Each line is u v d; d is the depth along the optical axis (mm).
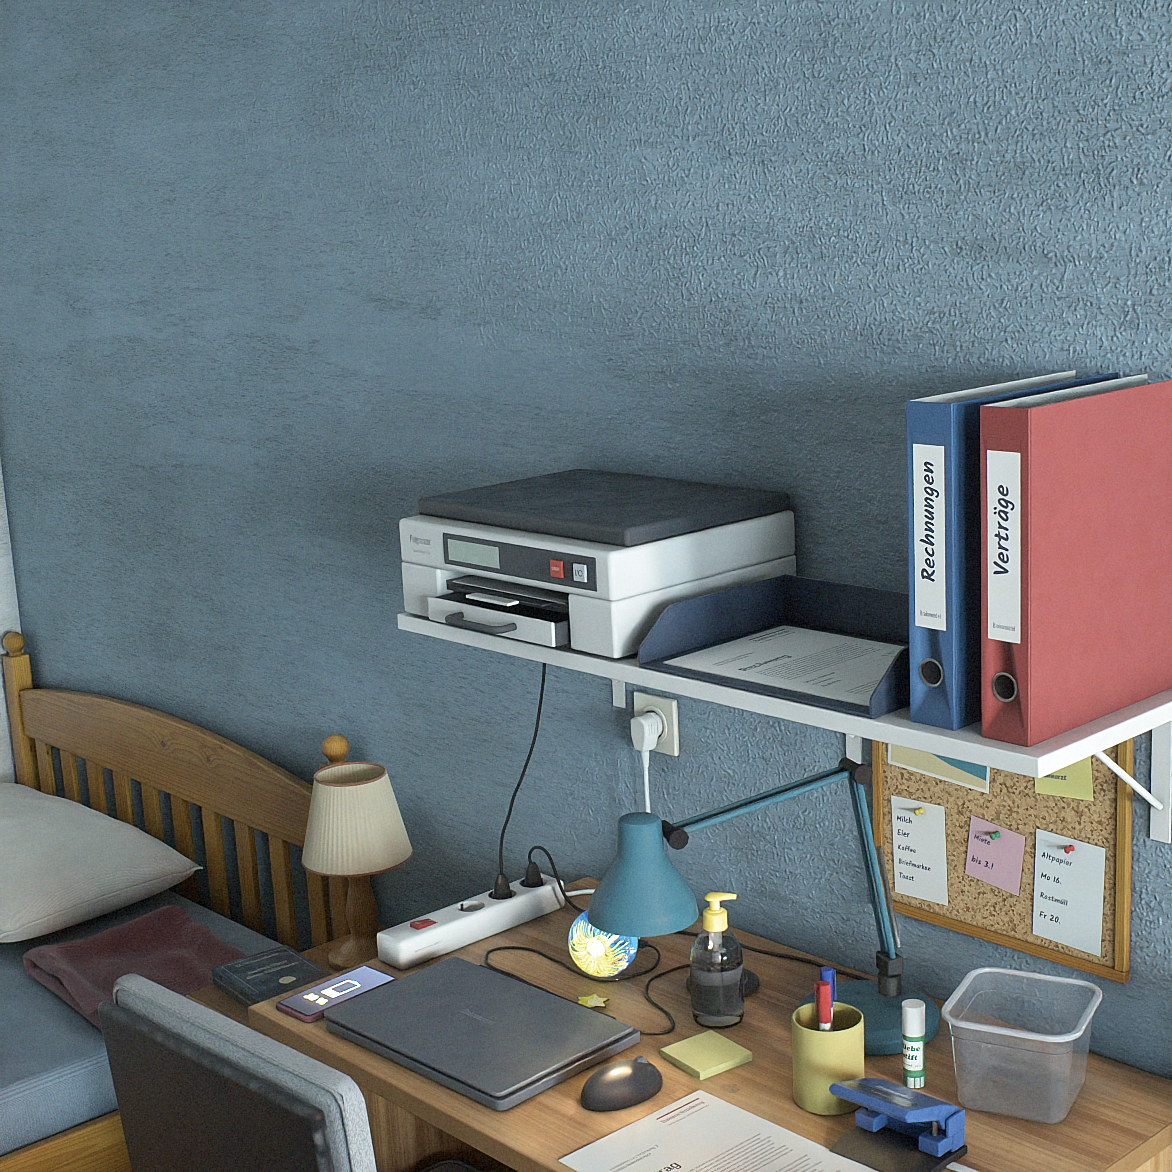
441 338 2759
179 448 3391
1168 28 1815
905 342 2125
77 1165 2847
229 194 3114
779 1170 1881
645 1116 2007
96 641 3783
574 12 2425
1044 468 1683
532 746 2595
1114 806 2019
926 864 2233
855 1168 1877
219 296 3195
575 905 2559
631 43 2359
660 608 2138
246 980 2869
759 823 2446
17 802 3610
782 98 2193
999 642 1726
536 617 2280
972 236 2031
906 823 2245
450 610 2277
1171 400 1819
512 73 2536
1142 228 1876
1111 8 1856
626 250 2435
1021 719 1723
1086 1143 1902
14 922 3210
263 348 3122
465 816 2936
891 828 2266
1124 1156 1874
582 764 2696
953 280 2060
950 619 1763
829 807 2347
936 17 2012
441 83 2652
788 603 2230
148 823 3654
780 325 2261
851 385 2196
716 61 2259
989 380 2049
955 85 2011
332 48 2828
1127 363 1918
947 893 2217
